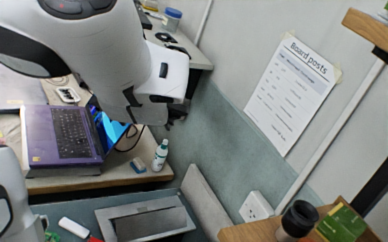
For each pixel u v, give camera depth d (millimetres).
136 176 1180
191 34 1160
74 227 898
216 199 1020
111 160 1203
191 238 1014
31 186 993
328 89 700
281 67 807
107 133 1128
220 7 1017
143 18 1101
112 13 280
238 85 951
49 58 317
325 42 707
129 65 347
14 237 459
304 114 752
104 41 293
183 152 1220
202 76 1106
